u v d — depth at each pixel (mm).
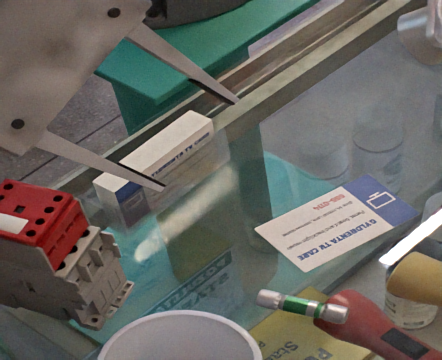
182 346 663
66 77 522
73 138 2011
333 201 754
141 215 752
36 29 500
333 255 724
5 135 517
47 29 503
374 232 733
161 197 757
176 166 747
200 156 763
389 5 907
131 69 1067
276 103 862
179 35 1094
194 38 1089
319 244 731
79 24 512
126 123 1383
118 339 628
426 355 902
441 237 1158
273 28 1100
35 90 515
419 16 802
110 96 2076
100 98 2075
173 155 735
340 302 936
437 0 788
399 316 1198
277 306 692
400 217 740
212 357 668
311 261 722
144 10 531
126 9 524
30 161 1982
